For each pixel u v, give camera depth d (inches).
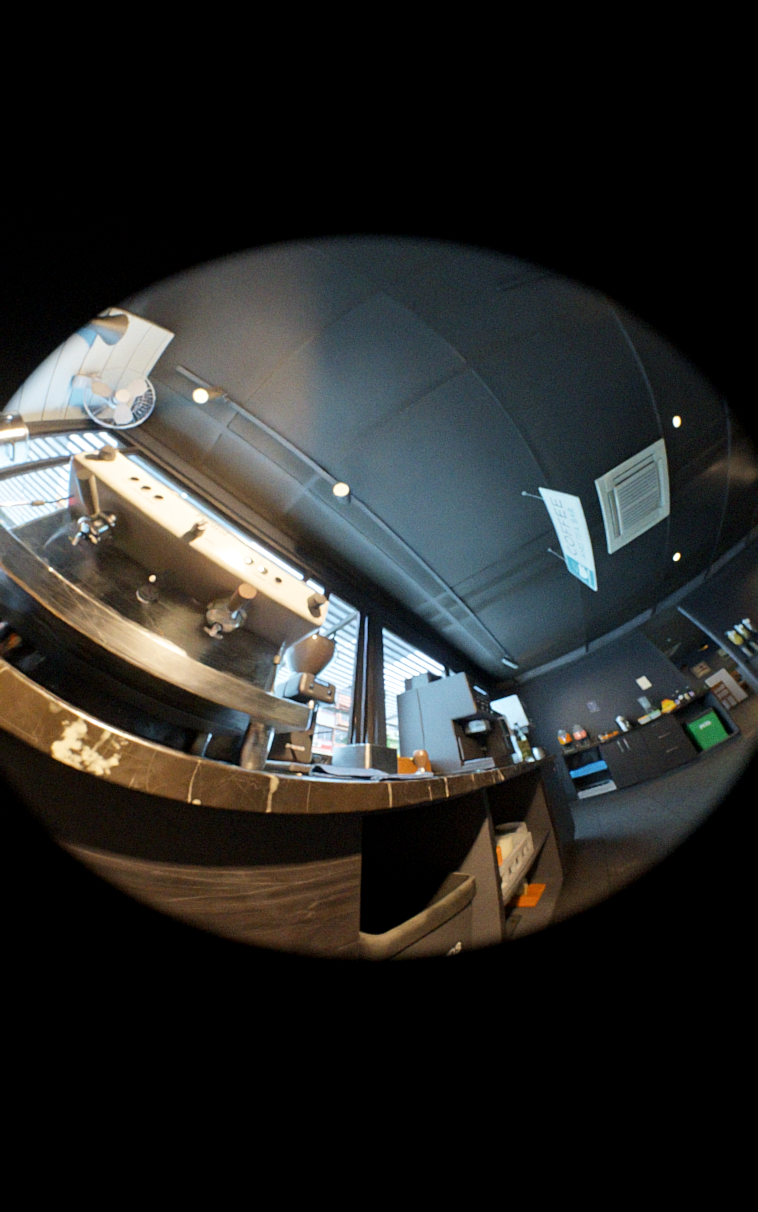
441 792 9.75
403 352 28.22
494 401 38.36
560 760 87.93
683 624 98.35
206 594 16.65
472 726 37.20
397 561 68.56
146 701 11.36
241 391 33.13
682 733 40.01
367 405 41.81
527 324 18.13
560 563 66.41
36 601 3.97
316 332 24.24
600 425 32.68
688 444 25.29
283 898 2.45
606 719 84.99
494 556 72.85
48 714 1.97
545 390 33.23
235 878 2.46
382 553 66.93
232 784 4.38
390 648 137.01
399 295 17.13
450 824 14.49
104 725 3.01
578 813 45.23
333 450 45.70
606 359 20.36
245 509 54.40
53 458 14.76
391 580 81.38
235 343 23.60
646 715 65.21
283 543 59.03
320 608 20.83
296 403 40.71
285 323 21.67
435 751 34.13
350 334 27.62
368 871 11.79
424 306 20.88
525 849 13.43
